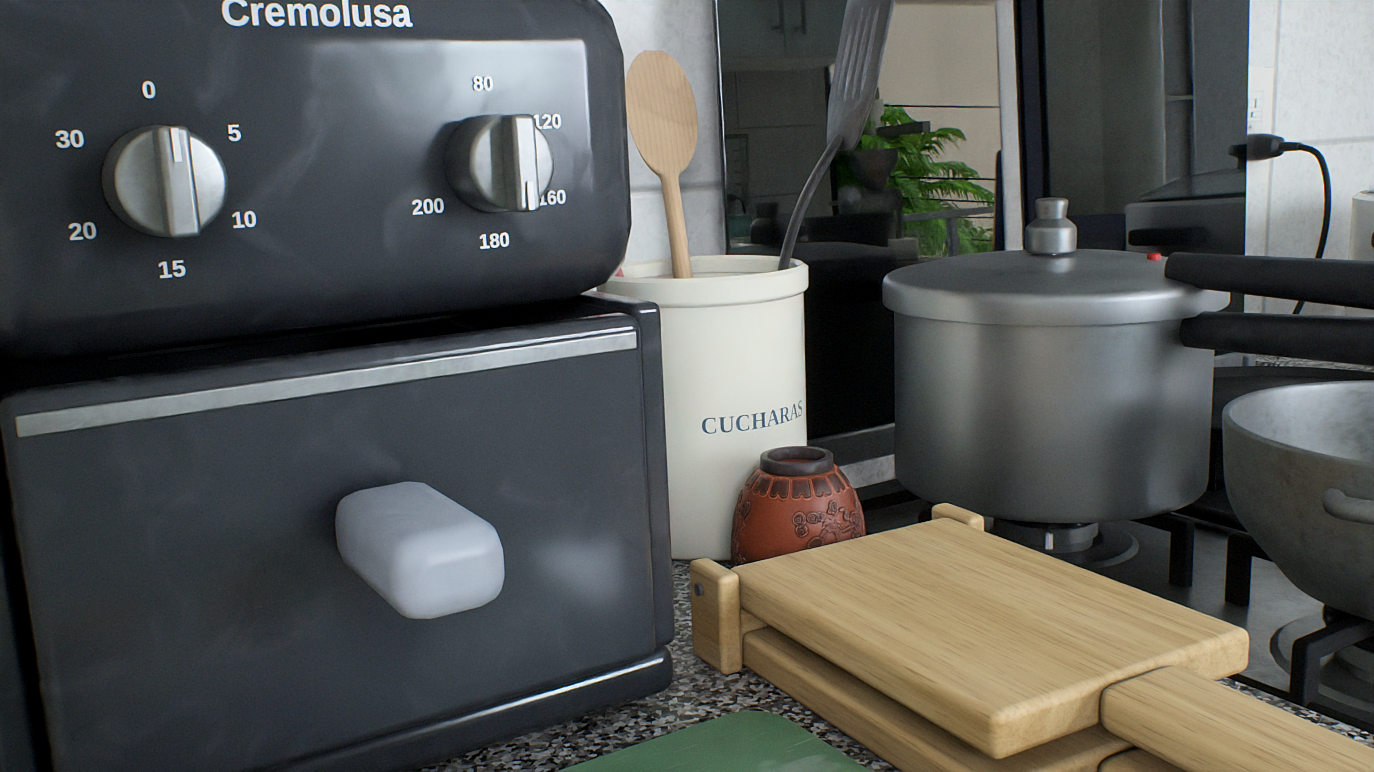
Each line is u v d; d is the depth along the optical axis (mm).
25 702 386
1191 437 745
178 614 395
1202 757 393
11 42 358
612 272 484
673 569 691
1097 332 707
